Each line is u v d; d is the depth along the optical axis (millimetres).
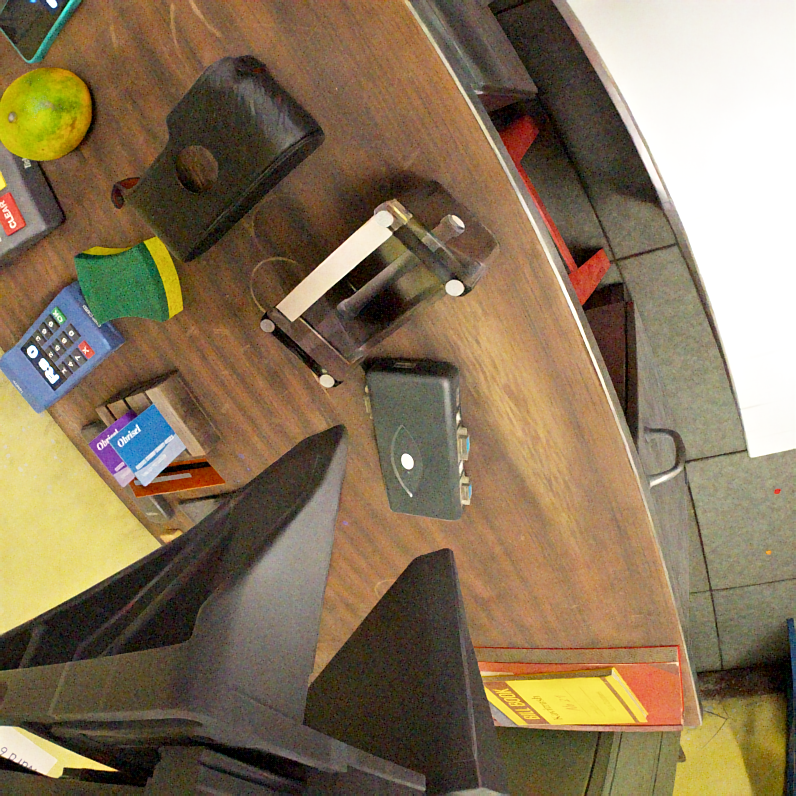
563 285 319
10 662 94
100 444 447
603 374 351
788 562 1273
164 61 299
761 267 231
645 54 192
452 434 384
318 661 761
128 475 465
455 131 281
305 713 137
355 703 133
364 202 325
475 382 379
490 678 577
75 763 492
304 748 64
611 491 396
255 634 69
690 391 1105
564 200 965
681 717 532
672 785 1024
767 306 241
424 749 115
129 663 63
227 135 283
